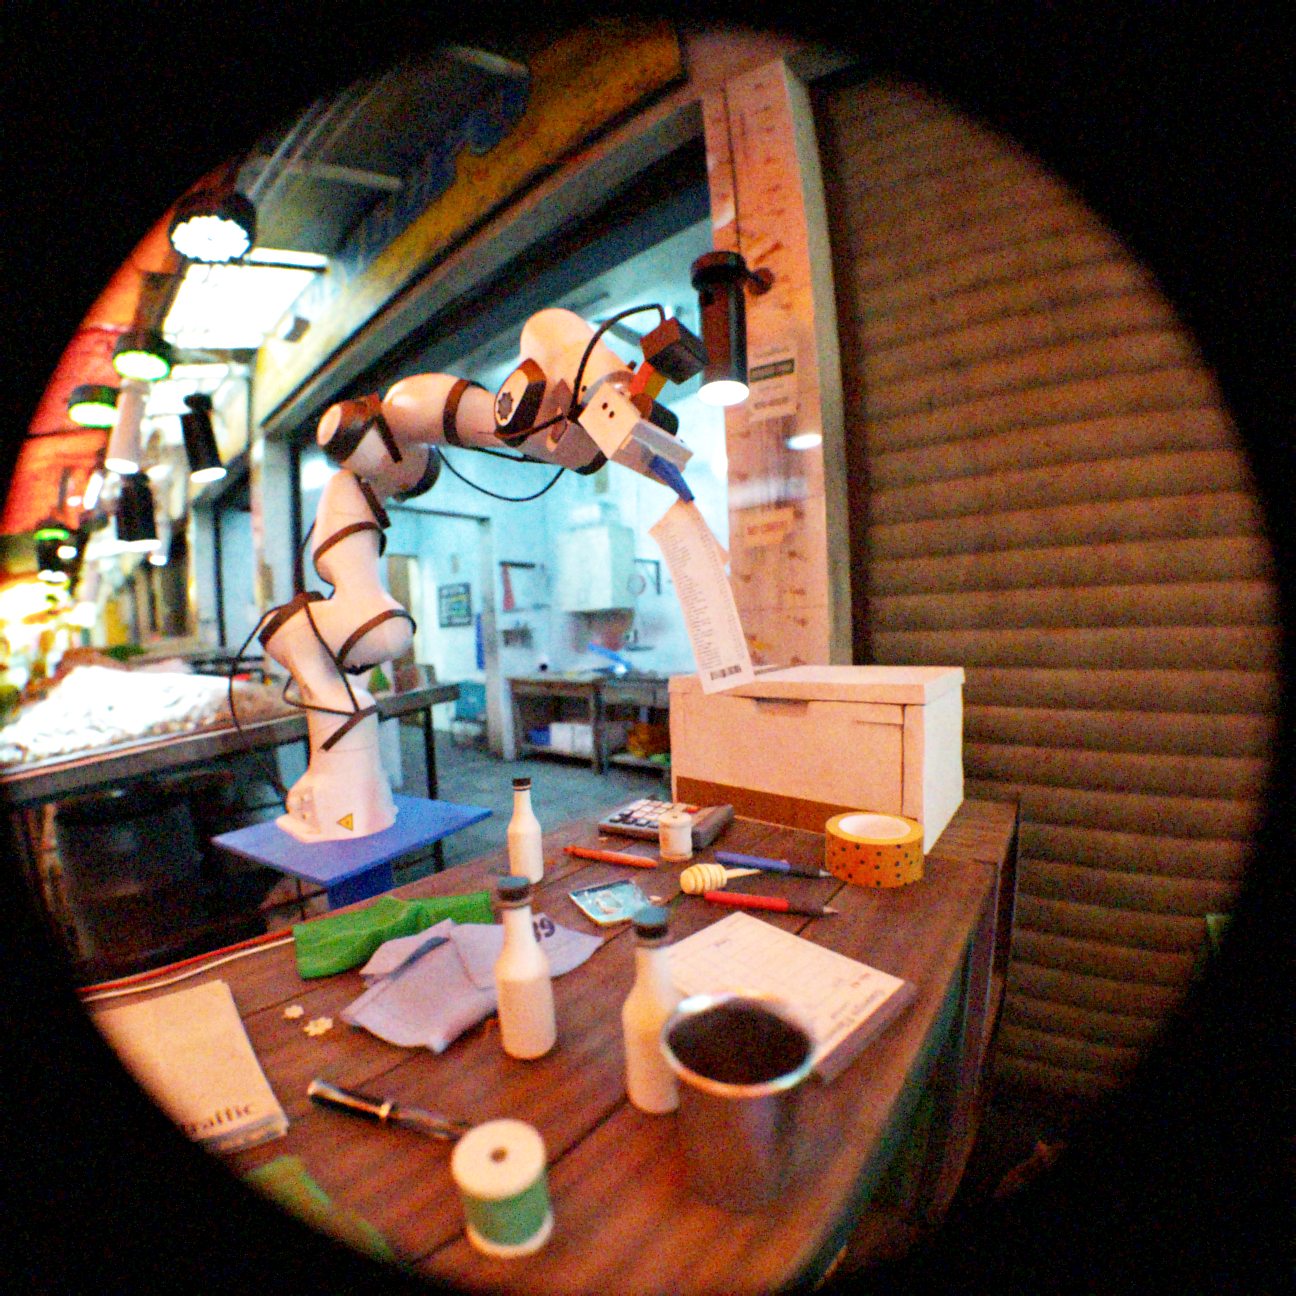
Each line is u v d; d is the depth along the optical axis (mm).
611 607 4371
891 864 597
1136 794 948
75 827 1333
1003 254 1000
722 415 3945
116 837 1387
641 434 576
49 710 1489
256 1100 302
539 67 1524
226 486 4310
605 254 1933
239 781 2587
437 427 829
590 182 1529
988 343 1043
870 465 1225
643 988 319
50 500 4690
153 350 1965
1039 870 1059
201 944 1594
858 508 1227
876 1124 296
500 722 4892
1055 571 1012
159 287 2095
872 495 1231
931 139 1044
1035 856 1066
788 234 1125
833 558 1173
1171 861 902
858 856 609
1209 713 861
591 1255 225
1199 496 844
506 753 4905
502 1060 368
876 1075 335
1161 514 887
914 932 504
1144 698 928
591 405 597
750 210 1174
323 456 3684
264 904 1806
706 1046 299
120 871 1384
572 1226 242
